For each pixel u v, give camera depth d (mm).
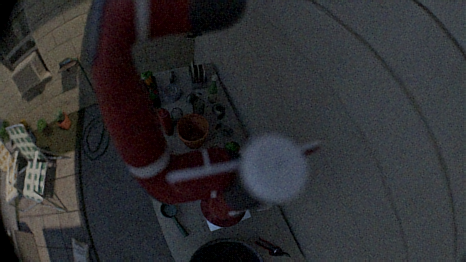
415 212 184
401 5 138
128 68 169
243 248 564
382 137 267
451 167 112
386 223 260
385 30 194
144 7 124
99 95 157
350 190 370
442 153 134
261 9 507
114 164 1302
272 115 651
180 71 1046
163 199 342
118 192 1184
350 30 269
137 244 998
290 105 544
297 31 406
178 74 1028
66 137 1201
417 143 191
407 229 194
